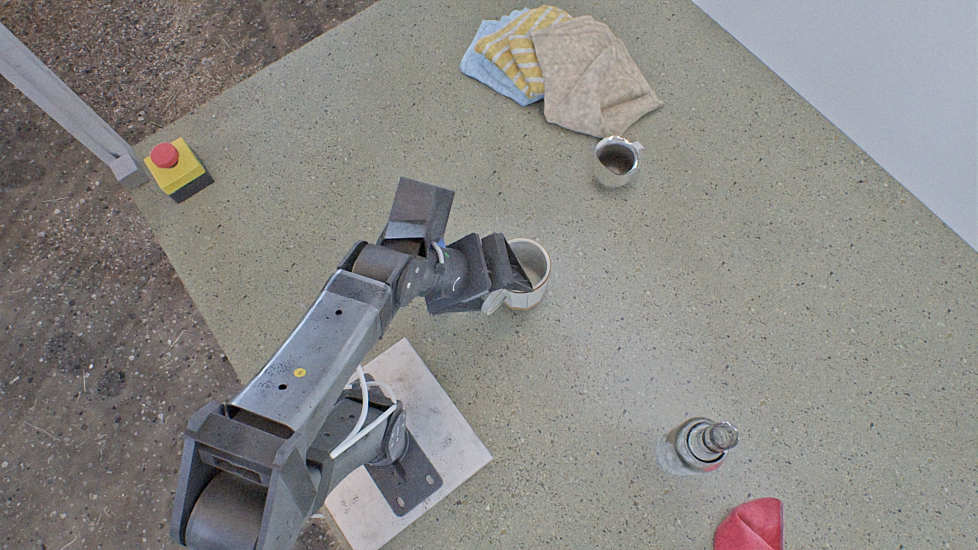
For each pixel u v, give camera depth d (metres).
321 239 0.967
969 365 0.868
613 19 1.109
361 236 0.967
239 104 1.064
